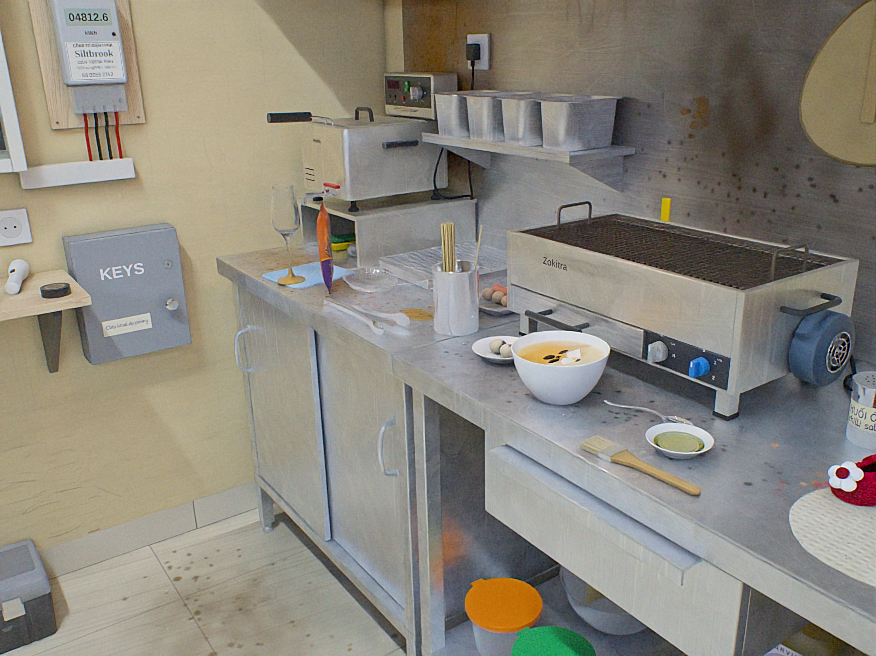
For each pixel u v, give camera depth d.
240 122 2.189
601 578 1.098
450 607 1.739
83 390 2.141
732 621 0.919
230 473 2.462
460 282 1.487
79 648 1.970
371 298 1.763
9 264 1.959
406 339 1.513
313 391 1.881
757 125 1.428
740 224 1.501
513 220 2.048
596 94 1.727
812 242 1.391
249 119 2.201
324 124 2.079
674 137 1.583
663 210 1.540
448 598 1.728
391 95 2.200
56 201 1.981
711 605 0.941
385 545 1.781
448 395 1.315
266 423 2.200
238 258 2.126
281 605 2.103
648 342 1.231
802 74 1.341
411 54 2.263
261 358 2.122
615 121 1.699
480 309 1.656
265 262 2.080
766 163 1.430
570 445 1.102
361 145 1.961
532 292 1.434
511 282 1.480
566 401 1.212
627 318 1.257
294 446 2.058
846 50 1.260
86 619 2.070
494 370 1.360
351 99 2.358
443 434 1.593
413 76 2.095
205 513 2.450
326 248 1.761
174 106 2.079
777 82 1.380
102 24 1.867
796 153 1.379
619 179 1.710
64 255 2.025
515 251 1.451
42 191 1.957
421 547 1.581
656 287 1.195
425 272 1.818
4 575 1.954
